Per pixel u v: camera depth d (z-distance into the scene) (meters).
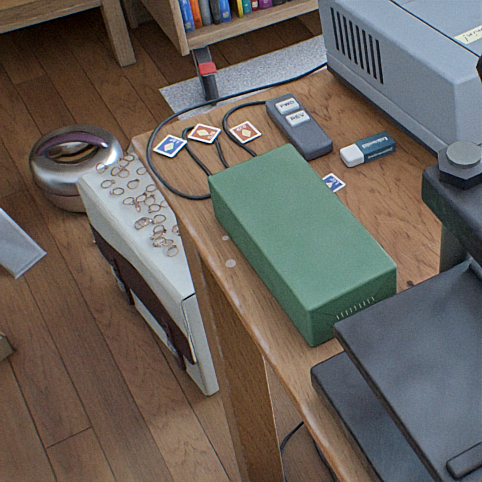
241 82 2.346
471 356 0.663
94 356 1.789
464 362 0.659
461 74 0.832
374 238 0.917
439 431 0.622
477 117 0.858
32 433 1.679
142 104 2.295
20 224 2.023
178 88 2.329
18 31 2.491
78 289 1.900
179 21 2.099
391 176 0.977
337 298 0.795
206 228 0.927
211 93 2.206
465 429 0.623
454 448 0.613
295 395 0.795
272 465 1.502
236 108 1.048
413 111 0.921
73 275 1.925
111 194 1.652
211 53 2.435
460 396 0.640
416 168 0.985
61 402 1.721
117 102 2.300
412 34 0.903
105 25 2.514
